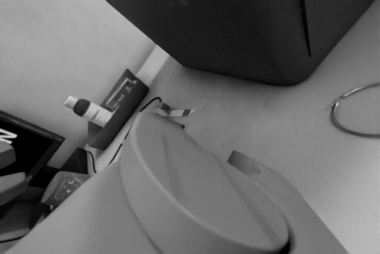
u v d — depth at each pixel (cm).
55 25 53.3
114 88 62.2
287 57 17.5
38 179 56.6
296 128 19.0
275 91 22.6
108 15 57.3
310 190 16.0
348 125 16.5
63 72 58.0
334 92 18.4
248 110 24.0
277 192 6.5
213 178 5.2
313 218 5.9
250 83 26.0
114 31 59.5
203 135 27.7
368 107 16.2
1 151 27.2
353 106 16.9
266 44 16.3
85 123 66.7
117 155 45.8
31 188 68.3
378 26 18.9
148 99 48.7
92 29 56.9
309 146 17.5
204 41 22.4
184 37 25.1
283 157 18.5
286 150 18.6
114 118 49.5
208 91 31.9
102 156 52.3
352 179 14.8
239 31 16.3
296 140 18.5
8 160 30.4
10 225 60.2
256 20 14.4
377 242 12.9
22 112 57.9
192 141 7.7
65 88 59.8
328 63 20.1
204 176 5.0
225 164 6.8
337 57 19.8
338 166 15.6
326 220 14.7
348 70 18.5
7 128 48.6
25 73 54.6
